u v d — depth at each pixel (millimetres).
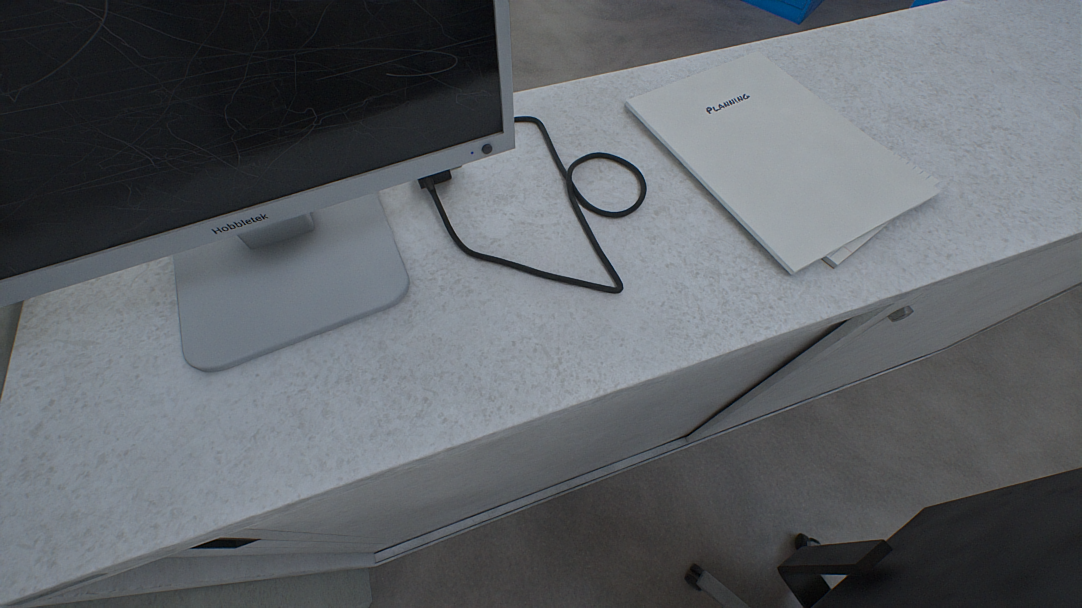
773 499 1310
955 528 625
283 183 368
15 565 347
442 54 338
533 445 683
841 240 497
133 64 264
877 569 674
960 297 703
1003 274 654
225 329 433
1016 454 1388
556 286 477
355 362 431
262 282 459
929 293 590
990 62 683
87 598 426
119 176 310
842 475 1347
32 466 382
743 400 963
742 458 1364
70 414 403
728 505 1300
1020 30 725
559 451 812
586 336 449
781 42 701
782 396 1087
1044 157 586
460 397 417
